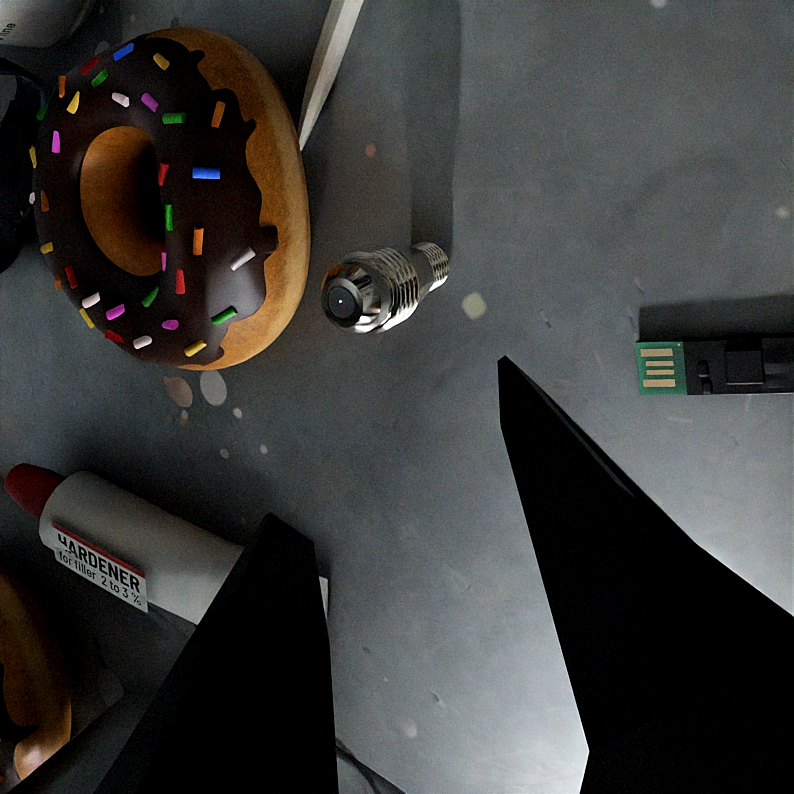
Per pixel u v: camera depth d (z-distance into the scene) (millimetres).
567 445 63
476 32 161
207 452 196
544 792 141
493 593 151
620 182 143
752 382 124
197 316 148
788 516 122
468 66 161
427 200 164
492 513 152
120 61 164
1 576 232
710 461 130
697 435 132
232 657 74
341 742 168
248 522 187
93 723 196
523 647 146
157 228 196
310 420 178
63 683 221
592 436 142
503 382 83
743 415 128
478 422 155
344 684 169
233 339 154
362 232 173
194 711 66
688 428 133
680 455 133
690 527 131
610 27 146
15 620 218
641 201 141
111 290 166
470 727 151
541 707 143
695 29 137
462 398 158
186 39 166
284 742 71
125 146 182
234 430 191
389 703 162
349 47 177
